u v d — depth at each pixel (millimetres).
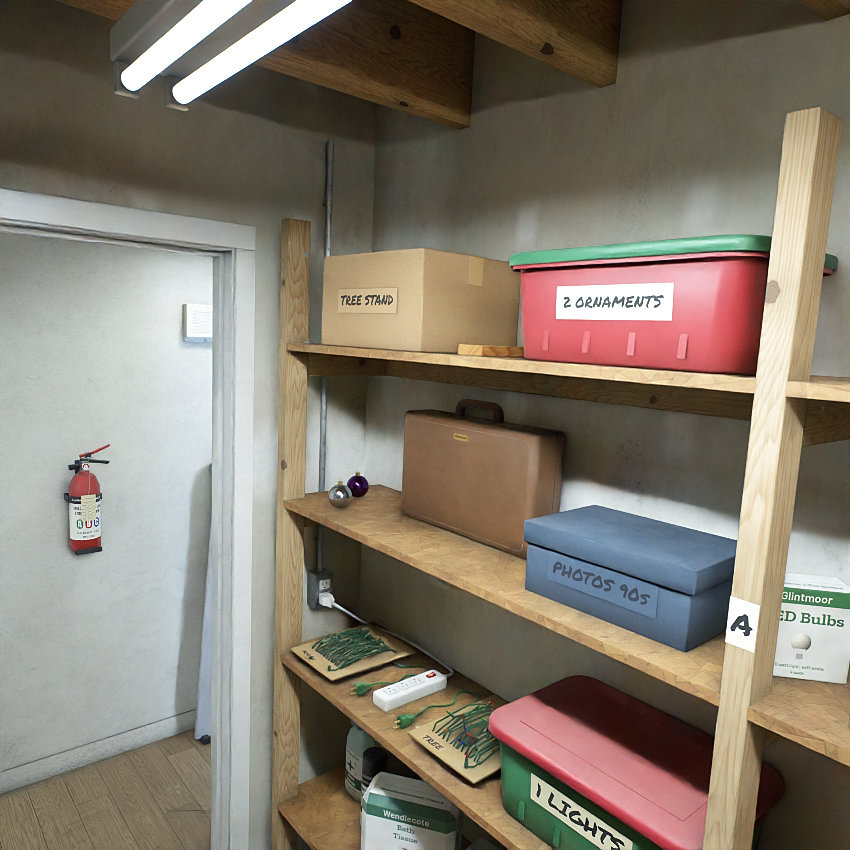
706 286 876
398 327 1355
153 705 2968
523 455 1321
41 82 1368
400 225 1825
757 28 1092
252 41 776
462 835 1755
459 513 1473
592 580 1072
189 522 2961
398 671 1724
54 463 2584
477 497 1427
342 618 2043
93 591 2740
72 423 2605
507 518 1363
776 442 785
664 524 1180
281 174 1725
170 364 2815
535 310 1101
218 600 1825
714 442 1183
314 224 1804
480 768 1307
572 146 1381
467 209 1624
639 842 997
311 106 1753
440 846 1545
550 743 1149
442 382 1700
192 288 2831
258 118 1667
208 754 2913
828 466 1045
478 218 1597
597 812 1053
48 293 2494
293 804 1840
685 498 1231
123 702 2881
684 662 936
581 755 1117
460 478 1464
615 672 1368
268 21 746
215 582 1828
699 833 952
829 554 1051
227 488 1764
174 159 1553
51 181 1402
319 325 1856
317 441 1902
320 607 1921
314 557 1948
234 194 1654
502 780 1225
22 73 1345
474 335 1415
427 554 1348
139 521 2820
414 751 1395
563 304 1055
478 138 1584
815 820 1087
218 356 1734
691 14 1174
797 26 1046
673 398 1218
